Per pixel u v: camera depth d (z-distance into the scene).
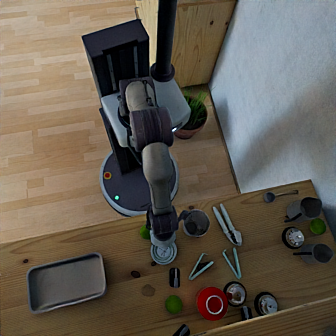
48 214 1.940
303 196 1.158
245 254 1.068
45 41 2.395
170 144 0.598
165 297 1.001
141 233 1.024
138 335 0.957
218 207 1.119
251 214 1.119
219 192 2.075
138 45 0.842
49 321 0.952
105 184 1.790
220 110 2.149
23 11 2.480
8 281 0.982
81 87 2.277
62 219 1.936
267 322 0.633
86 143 2.126
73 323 0.955
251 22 1.461
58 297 0.975
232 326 0.626
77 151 2.101
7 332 0.933
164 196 0.630
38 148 2.087
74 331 0.948
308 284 1.049
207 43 1.840
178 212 1.102
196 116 1.980
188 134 2.033
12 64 2.301
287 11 1.163
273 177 1.532
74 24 2.474
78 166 2.064
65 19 2.484
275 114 1.396
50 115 2.179
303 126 1.197
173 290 1.010
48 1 2.535
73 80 2.293
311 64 1.080
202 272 1.037
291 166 1.341
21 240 1.028
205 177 2.105
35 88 2.245
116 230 1.063
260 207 1.131
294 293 1.035
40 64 2.319
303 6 1.066
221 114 2.143
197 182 2.088
